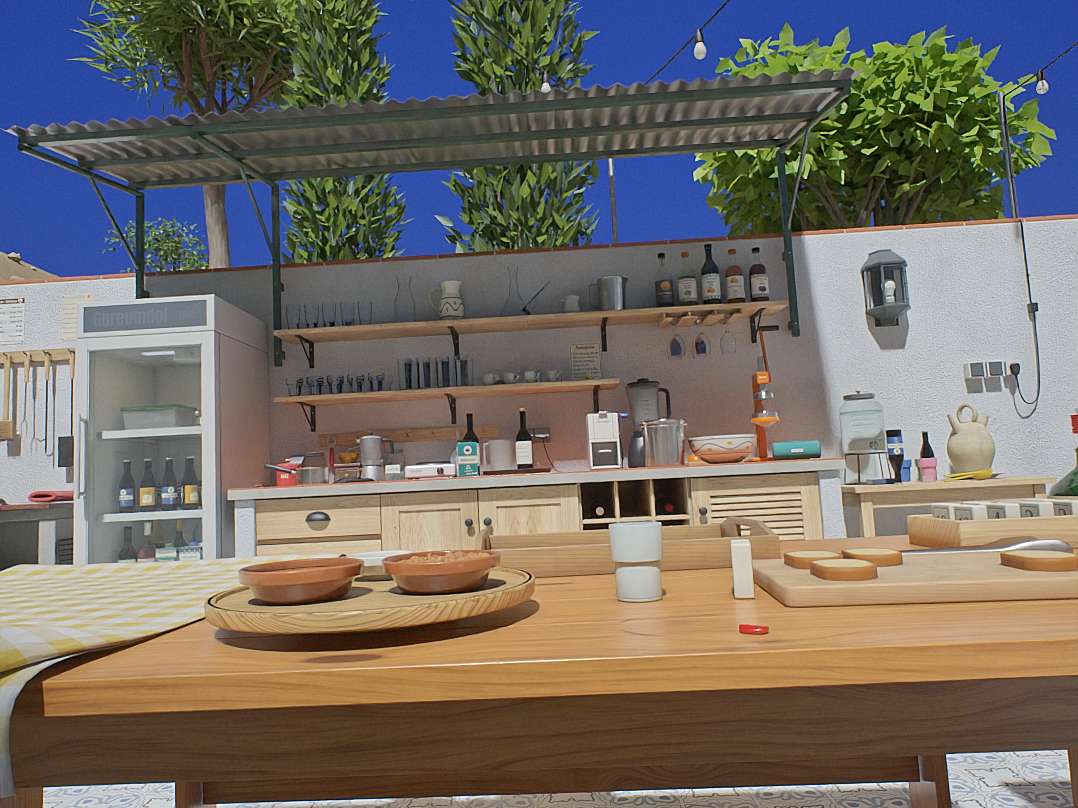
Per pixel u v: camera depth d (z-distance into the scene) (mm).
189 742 692
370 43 6888
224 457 3096
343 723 688
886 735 667
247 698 616
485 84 6336
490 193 6243
